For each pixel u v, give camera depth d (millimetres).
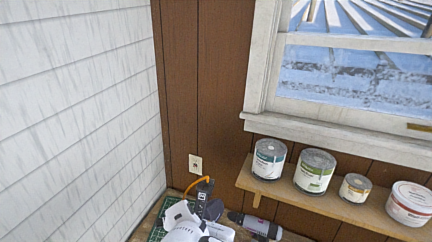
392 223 699
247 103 887
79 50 651
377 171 809
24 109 551
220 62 872
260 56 786
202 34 852
